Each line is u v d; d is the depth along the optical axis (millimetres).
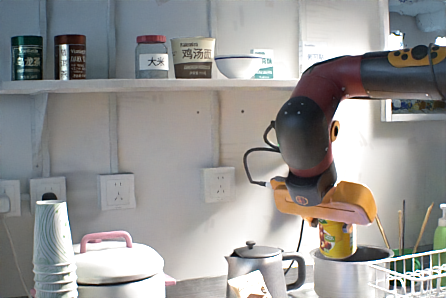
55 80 1312
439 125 2049
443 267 1731
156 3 1645
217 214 1744
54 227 1139
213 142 1714
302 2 1803
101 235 1294
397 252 1872
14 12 1500
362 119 1921
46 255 1135
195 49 1547
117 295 1222
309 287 1814
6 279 1523
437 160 2053
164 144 1674
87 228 1601
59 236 1143
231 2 1730
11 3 1495
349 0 1884
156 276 1298
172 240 1695
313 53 1648
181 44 1550
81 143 1585
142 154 1651
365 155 1932
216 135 1716
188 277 1719
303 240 1858
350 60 1159
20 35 1509
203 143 1717
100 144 1605
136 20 1626
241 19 1744
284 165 1820
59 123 1560
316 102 1124
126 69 1622
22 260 1538
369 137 1935
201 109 1710
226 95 1737
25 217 1537
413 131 2005
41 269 1138
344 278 1626
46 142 1536
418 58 1073
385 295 1593
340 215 1245
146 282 1263
